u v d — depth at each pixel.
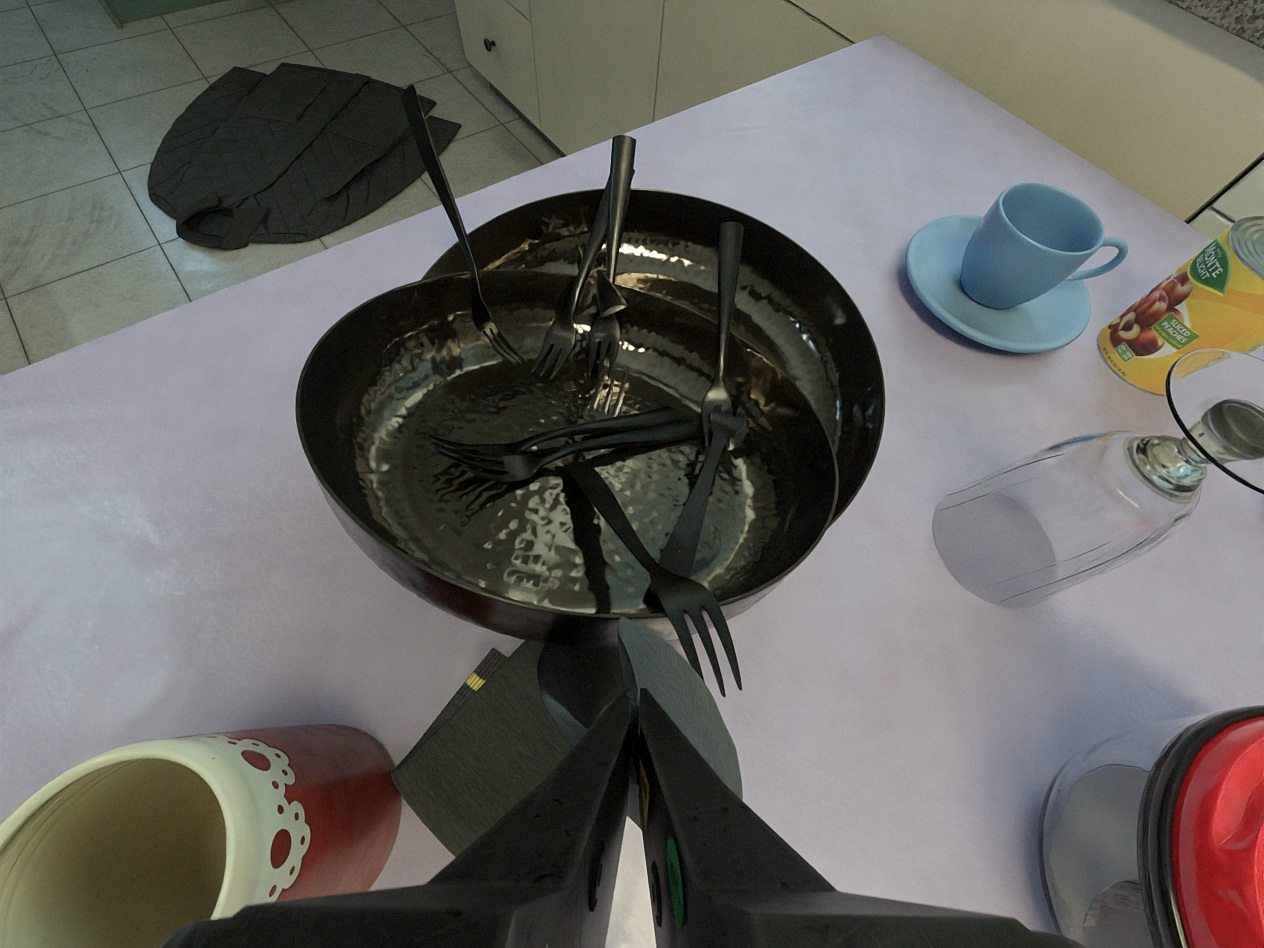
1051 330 0.406
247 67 1.765
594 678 0.276
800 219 0.466
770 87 0.557
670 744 0.091
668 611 0.177
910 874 0.257
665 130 0.509
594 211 0.394
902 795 0.272
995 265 0.384
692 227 0.404
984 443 0.374
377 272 0.401
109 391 0.340
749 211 0.466
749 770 0.272
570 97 1.357
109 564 0.292
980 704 0.295
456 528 0.242
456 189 1.578
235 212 1.422
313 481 0.323
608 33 1.126
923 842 0.263
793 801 0.267
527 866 0.062
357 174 1.554
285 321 0.375
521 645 0.288
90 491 0.310
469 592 0.169
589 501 0.275
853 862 0.257
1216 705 0.305
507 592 0.225
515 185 0.457
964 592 0.323
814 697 0.290
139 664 0.272
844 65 0.588
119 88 1.666
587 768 0.083
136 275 1.344
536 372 0.345
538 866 0.062
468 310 0.332
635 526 0.270
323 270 0.398
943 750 0.283
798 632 0.305
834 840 0.261
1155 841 0.194
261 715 0.266
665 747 0.090
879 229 0.468
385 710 0.271
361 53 1.851
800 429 0.308
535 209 0.374
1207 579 0.340
